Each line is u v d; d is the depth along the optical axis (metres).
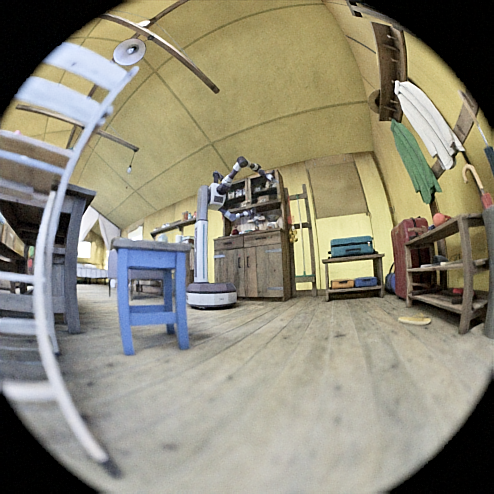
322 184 2.273
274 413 0.270
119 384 0.309
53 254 0.591
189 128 2.231
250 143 2.380
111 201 4.064
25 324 0.188
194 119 2.088
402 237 1.024
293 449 0.154
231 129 2.196
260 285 2.122
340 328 0.801
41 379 0.131
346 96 1.339
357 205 2.029
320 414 0.238
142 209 4.310
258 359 0.569
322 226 2.284
